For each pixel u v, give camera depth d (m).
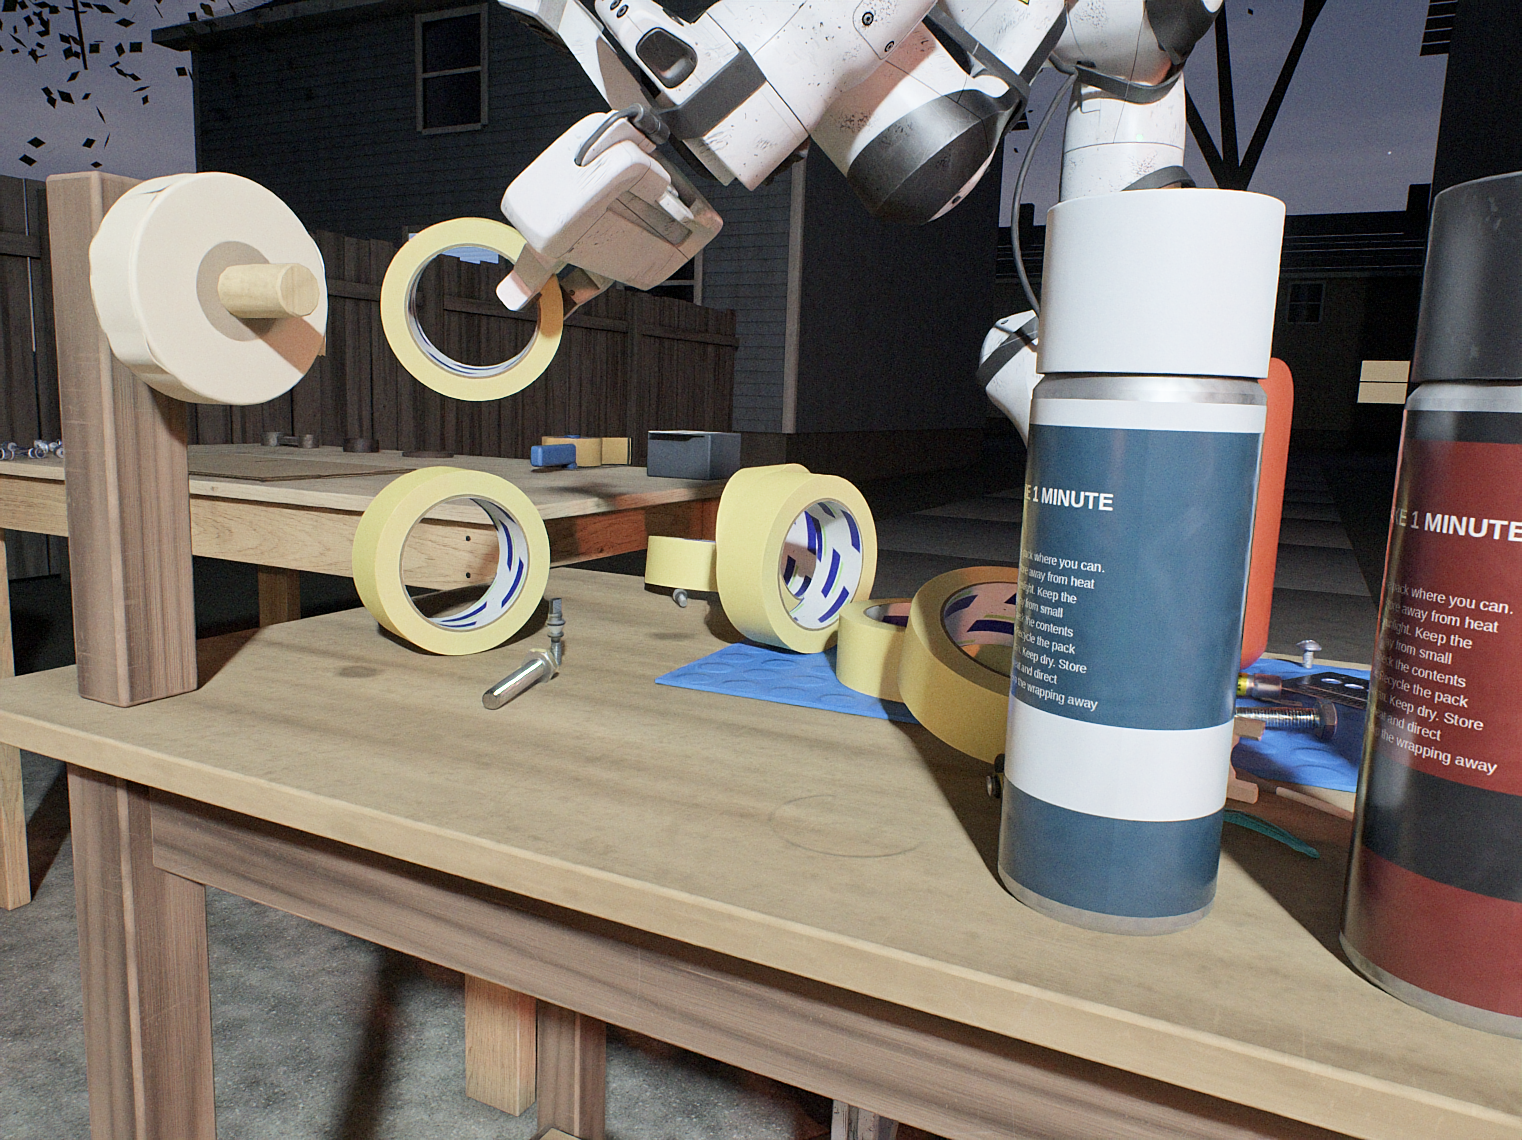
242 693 0.535
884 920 0.323
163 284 0.431
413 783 0.421
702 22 0.598
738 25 0.583
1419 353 0.284
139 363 0.440
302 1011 1.630
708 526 1.867
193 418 5.666
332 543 1.381
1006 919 0.326
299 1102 1.423
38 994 1.651
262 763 0.438
